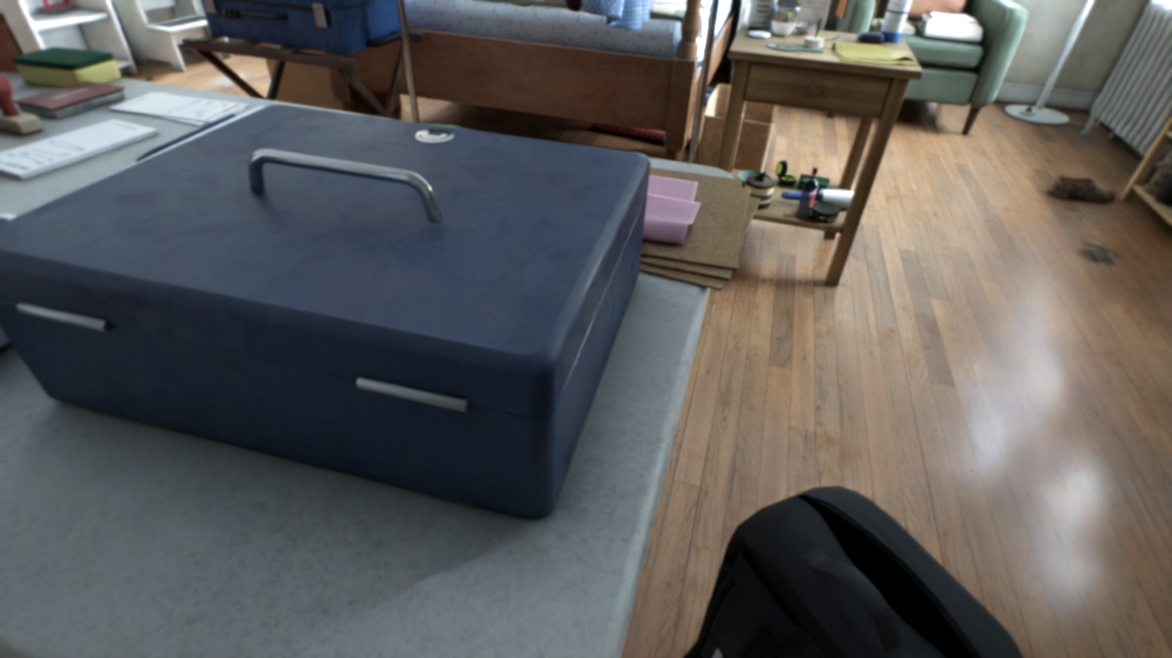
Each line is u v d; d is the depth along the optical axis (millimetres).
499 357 237
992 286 1906
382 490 306
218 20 1961
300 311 254
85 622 248
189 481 305
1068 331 1727
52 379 325
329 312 254
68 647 240
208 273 273
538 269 288
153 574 265
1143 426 1429
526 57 2198
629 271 409
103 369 307
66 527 282
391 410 267
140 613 251
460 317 255
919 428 1392
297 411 286
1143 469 1321
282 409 288
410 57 2001
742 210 570
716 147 2255
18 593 256
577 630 254
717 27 2956
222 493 300
